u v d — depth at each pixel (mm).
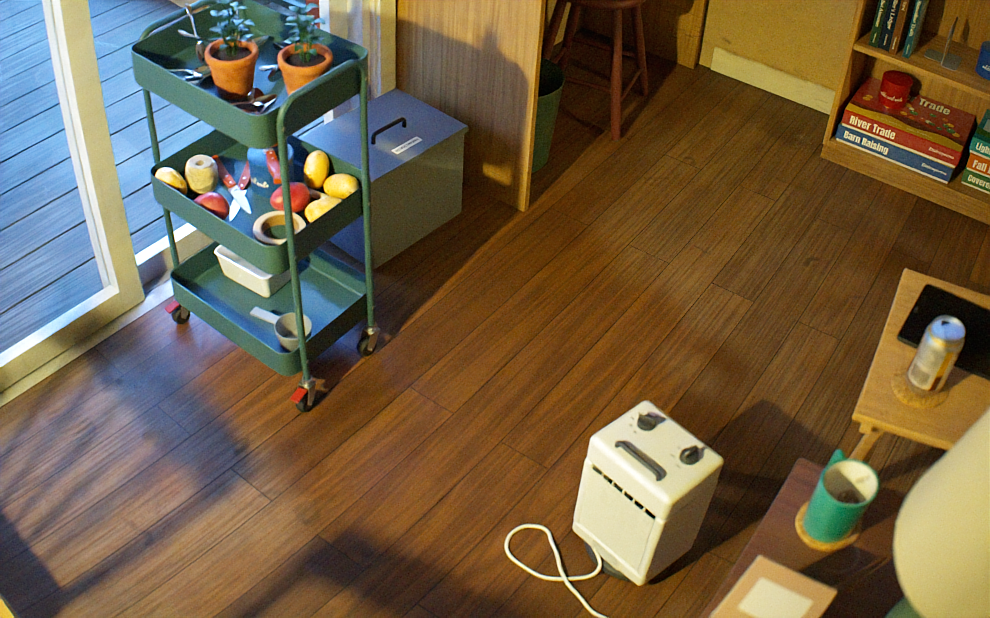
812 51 3209
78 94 1899
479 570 1691
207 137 2099
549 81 2895
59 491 1696
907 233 2685
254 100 1790
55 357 2032
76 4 1825
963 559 682
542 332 2296
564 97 3243
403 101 2625
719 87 3362
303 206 1973
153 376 2048
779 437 2020
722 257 2572
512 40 2489
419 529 1770
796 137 3110
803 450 1984
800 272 2526
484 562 1709
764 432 2034
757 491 1884
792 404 2109
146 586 1534
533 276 2471
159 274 2335
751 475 1924
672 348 2266
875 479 1127
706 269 2527
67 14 1813
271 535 1712
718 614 932
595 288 2444
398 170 2373
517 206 2708
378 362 2171
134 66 1818
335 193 2017
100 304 2120
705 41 3450
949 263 2565
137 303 2228
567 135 3048
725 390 2148
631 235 2638
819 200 2815
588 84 3016
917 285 1543
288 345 2009
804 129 3155
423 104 2618
